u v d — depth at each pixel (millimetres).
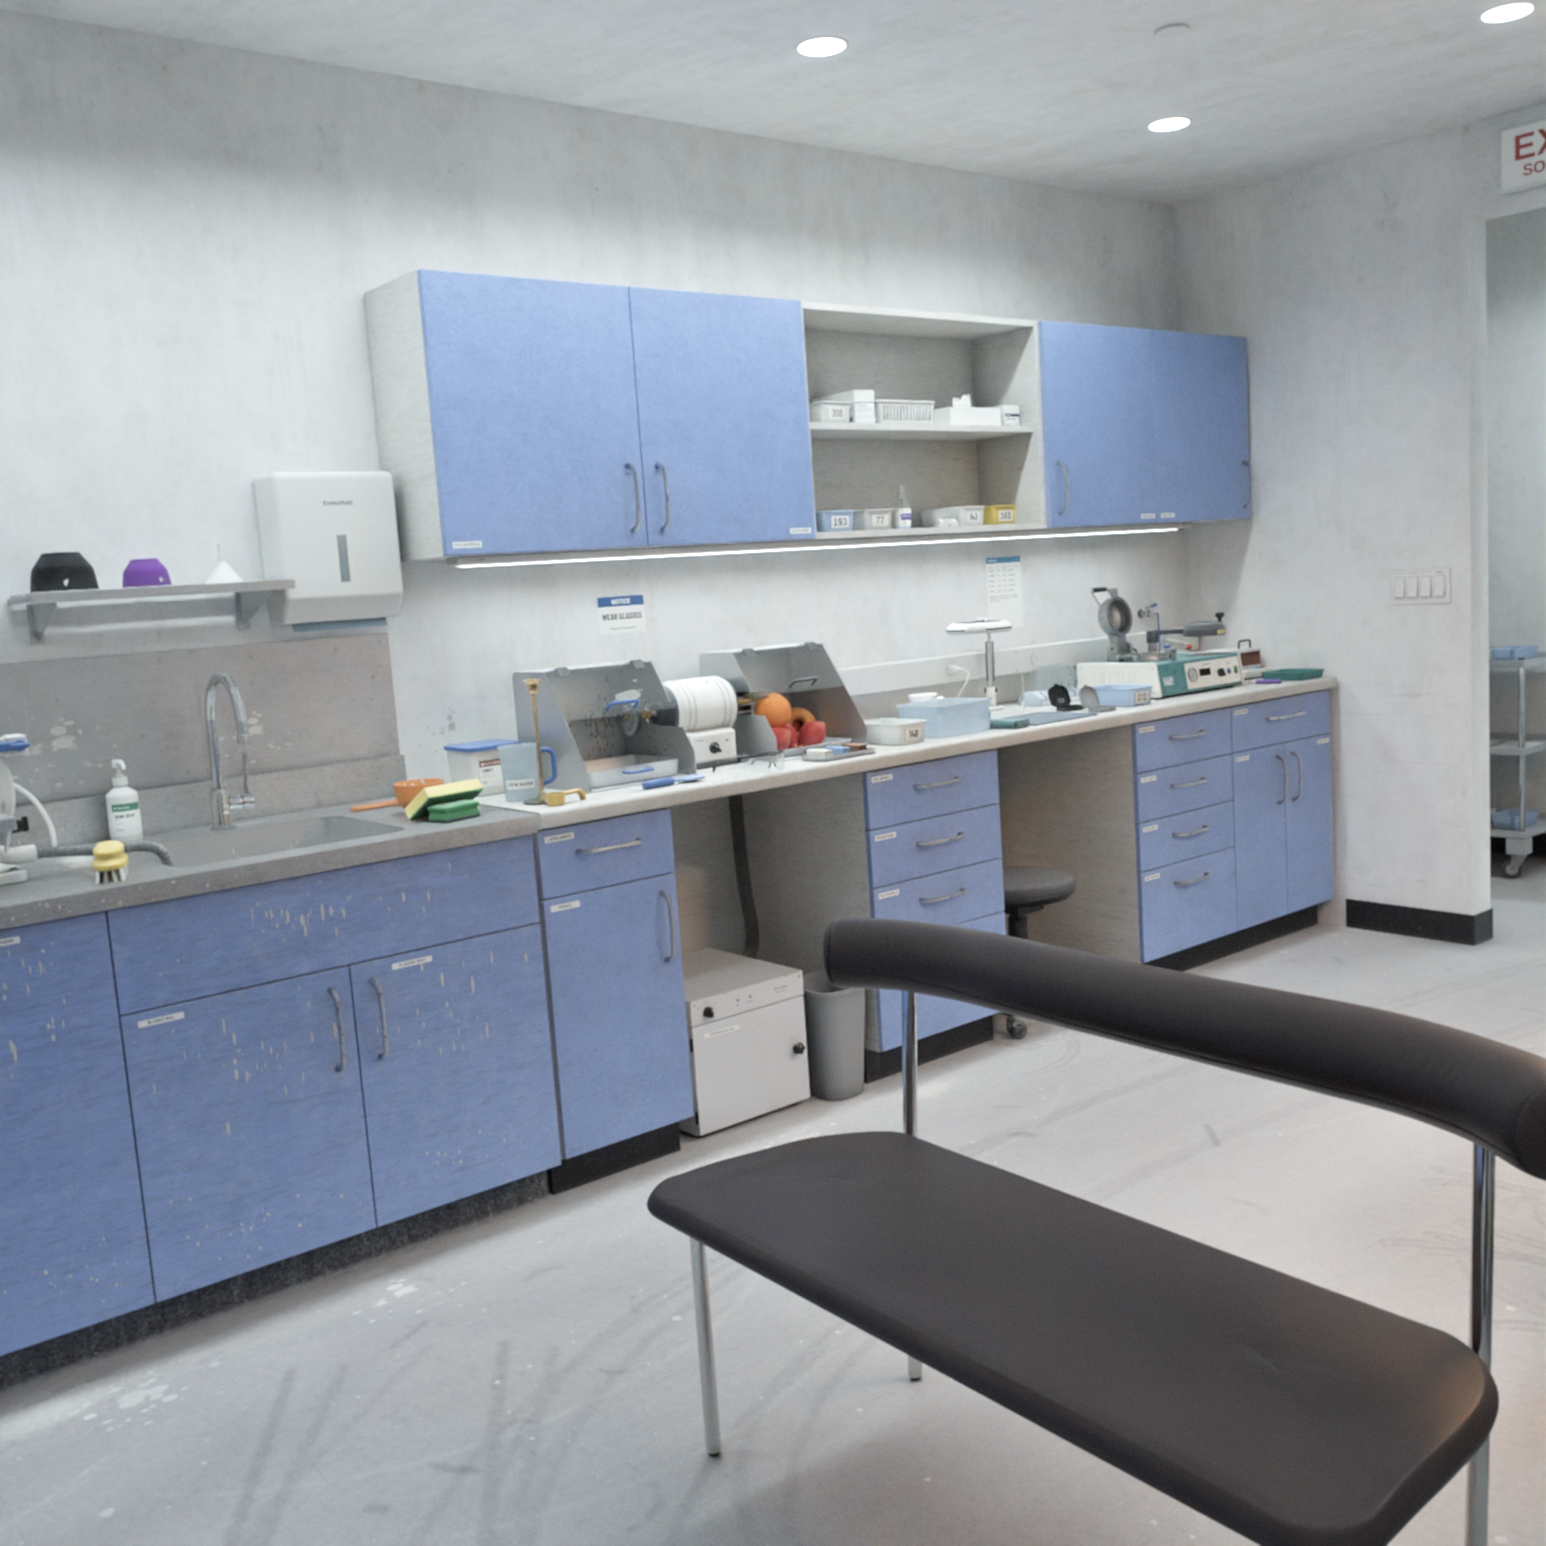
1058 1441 2362
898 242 4693
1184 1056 2052
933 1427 2424
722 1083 3755
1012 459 4821
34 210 3146
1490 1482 2189
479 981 3209
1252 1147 3467
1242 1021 1953
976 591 5004
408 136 3657
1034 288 5099
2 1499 2398
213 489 3411
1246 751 4989
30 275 3149
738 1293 2925
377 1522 2272
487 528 3511
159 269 3310
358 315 3603
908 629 4816
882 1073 4106
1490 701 6395
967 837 4164
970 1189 2216
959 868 4152
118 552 3290
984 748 4151
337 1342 2837
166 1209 2819
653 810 3498
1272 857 5122
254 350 3452
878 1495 2255
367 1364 2747
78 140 3192
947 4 3411
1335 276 5099
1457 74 4187
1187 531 5686
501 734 3911
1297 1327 1760
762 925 4341
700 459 3885
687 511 3869
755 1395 2555
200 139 3350
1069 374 4774
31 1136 2662
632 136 4059
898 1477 2297
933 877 4088
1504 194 4613
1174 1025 2034
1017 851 5054
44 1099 2673
